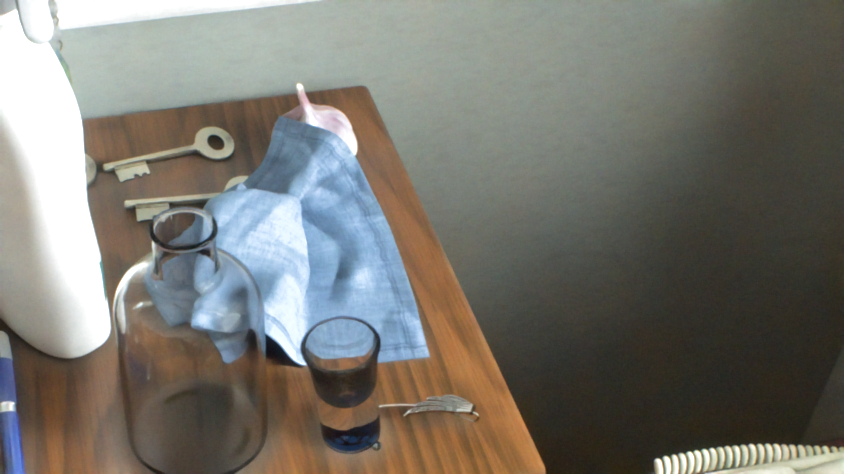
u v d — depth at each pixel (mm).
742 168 1126
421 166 1040
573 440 1358
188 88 936
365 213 834
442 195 1068
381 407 725
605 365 1279
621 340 1257
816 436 1426
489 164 1055
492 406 726
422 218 838
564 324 1221
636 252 1172
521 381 1267
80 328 729
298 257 765
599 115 1045
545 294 1184
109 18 870
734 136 1096
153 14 876
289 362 748
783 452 743
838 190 1174
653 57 1015
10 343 755
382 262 806
